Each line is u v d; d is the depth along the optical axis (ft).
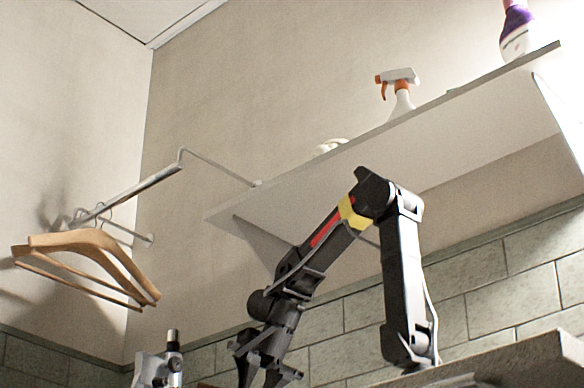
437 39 6.518
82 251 7.108
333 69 7.248
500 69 4.905
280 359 4.990
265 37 8.155
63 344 7.211
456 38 6.378
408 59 6.655
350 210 4.841
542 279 5.036
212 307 7.095
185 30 9.302
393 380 3.503
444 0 6.635
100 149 8.430
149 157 8.739
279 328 4.996
